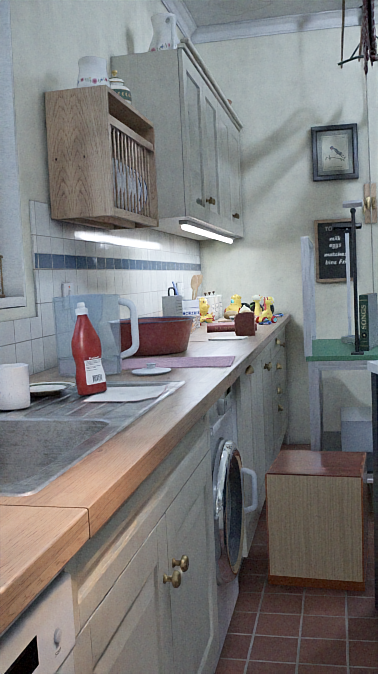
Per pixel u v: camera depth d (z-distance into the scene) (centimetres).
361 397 457.6
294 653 206.9
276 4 419.6
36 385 175.9
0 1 197.3
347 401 459.8
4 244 203.7
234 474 226.1
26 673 68.5
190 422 138.4
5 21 197.5
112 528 102.1
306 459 267.6
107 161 216.7
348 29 438.3
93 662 91.4
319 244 452.9
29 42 211.1
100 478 92.8
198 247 467.5
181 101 286.0
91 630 91.1
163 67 286.2
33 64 213.8
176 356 237.9
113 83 254.6
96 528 83.2
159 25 313.4
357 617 226.8
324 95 445.4
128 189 239.4
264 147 456.7
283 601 241.4
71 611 81.0
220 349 254.3
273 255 461.9
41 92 219.5
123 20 311.3
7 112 199.8
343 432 353.2
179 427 128.7
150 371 192.6
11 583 61.2
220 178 373.6
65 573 81.0
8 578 61.6
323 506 246.9
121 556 104.8
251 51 452.8
